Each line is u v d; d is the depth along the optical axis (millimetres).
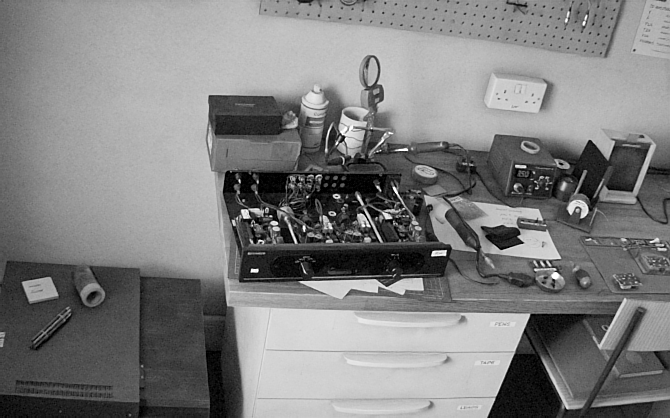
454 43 2129
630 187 2224
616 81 2270
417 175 2109
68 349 1885
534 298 1796
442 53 2140
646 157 2170
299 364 1787
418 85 2181
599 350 2122
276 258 1642
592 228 2085
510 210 2083
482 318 1801
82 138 2103
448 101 2222
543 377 2711
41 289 2021
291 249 1645
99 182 2183
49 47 1950
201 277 2410
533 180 2122
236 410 2132
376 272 1730
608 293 1859
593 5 2101
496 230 1958
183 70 2049
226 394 2345
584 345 2130
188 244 2339
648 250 2040
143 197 2231
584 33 2144
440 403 1934
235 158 1979
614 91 2287
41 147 2095
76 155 2126
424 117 2237
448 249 1750
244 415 1992
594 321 2193
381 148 2113
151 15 1955
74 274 2039
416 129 2254
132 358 1905
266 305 1673
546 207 2129
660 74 2280
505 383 2658
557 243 1996
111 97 2055
